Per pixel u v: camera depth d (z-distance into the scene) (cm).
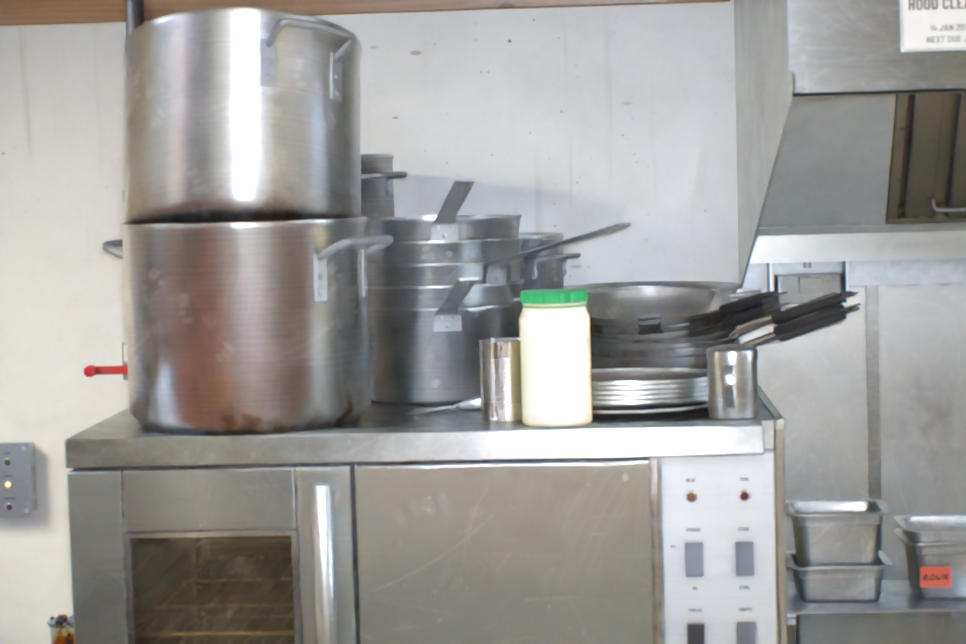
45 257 391.1
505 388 288.3
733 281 383.7
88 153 389.2
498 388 288.6
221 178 278.6
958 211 371.4
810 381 384.1
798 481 385.5
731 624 284.9
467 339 311.5
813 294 375.9
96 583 284.2
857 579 349.0
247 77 281.6
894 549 385.3
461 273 310.1
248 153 279.5
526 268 339.3
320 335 283.4
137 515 283.2
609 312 342.9
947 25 271.7
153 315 283.4
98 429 293.3
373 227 312.4
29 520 394.7
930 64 272.3
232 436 281.7
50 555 395.0
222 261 278.6
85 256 390.6
